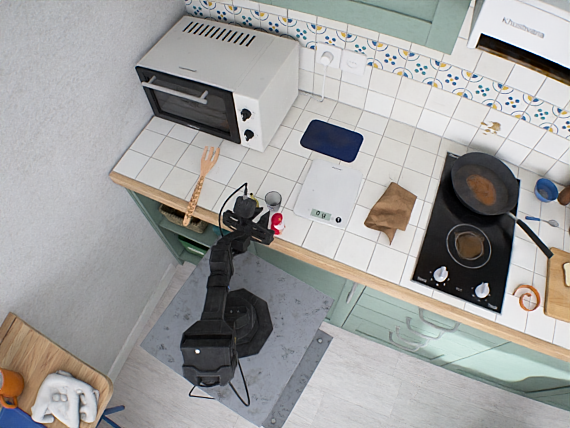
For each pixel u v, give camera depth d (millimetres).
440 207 1151
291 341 1080
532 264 1064
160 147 1272
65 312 1243
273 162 1239
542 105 995
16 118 809
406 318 1247
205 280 1167
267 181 1203
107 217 1311
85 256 1261
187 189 1191
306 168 1226
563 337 954
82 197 1149
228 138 1240
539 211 1151
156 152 1262
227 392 1012
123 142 1248
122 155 1269
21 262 978
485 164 1216
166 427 1638
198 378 679
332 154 1249
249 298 1132
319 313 1119
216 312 751
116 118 1168
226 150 1262
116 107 1148
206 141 1281
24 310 1040
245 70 1084
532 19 458
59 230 1095
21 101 804
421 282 1039
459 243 1094
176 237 1795
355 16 704
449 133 1262
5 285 939
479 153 1200
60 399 852
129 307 1679
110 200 1294
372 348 1817
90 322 1413
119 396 1698
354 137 1283
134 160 1247
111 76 1071
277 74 1084
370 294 1203
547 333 963
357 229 1124
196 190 1173
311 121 1317
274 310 1124
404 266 1069
